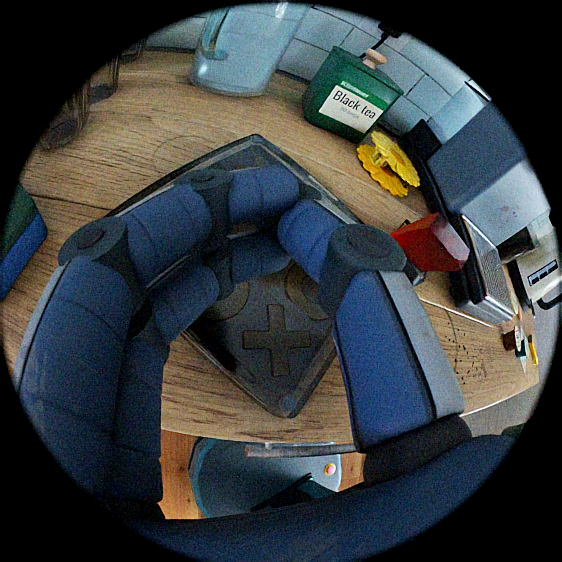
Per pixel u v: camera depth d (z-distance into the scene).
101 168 0.144
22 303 0.091
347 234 0.053
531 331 0.444
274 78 0.303
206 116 0.206
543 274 0.345
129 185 0.149
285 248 0.069
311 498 0.548
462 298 0.224
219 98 0.227
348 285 0.050
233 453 0.645
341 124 0.261
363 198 0.242
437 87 0.278
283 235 0.065
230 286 0.071
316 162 0.236
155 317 0.051
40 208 0.113
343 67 0.187
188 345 0.131
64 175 0.128
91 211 0.131
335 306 0.056
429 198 0.294
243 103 0.238
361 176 0.259
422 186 0.310
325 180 0.228
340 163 0.253
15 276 0.090
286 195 0.059
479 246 0.237
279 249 0.072
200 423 0.117
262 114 0.240
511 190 0.190
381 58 0.181
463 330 0.241
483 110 0.181
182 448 0.782
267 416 0.132
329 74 0.207
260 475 0.642
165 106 0.193
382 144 0.253
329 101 0.231
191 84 0.224
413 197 0.298
